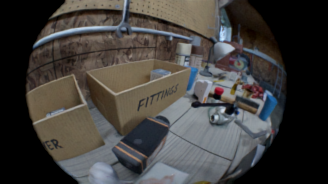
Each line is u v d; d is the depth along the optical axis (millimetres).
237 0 939
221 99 356
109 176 78
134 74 388
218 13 839
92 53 266
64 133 98
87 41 237
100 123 225
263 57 2405
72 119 108
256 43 2602
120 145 113
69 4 104
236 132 208
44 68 155
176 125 246
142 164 103
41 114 146
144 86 196
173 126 242
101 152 151
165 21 425
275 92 2288
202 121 260
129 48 359
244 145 158
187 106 326
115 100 157
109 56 315
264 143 66
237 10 1542
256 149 66
